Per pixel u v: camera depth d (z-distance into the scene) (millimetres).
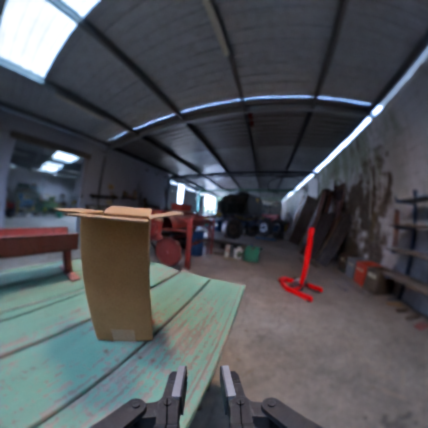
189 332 286
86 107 1951
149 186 6689
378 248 1776
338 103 1827
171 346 233
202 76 1834
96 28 637
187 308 386
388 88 918
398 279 926
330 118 2336
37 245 262
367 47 578
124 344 205
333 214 3622
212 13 690
